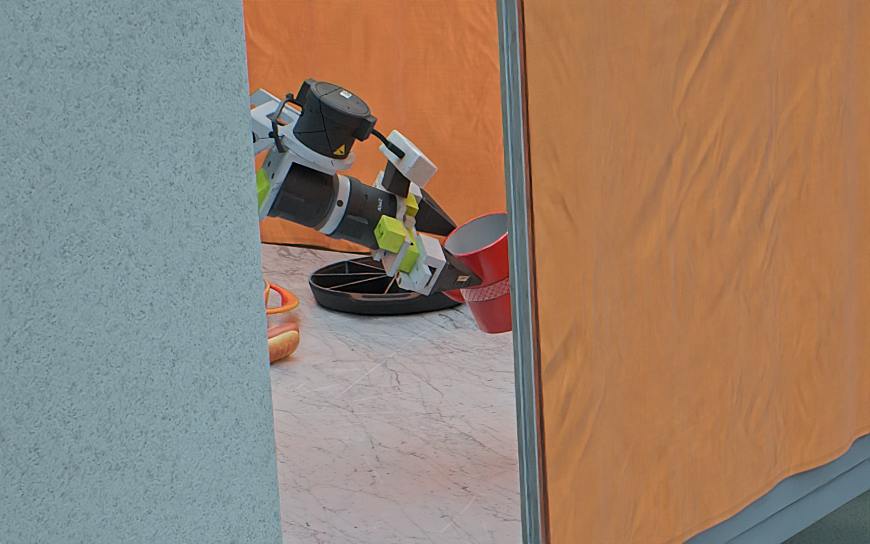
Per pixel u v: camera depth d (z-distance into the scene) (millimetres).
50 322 964
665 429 2321
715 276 2361
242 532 1076
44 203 953
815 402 2554
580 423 2194
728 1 2319
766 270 2440
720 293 2371
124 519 1012
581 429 2196
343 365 2994
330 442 2705
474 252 2534
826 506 2661
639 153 2227
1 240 937
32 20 937
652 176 2250
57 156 956
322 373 2964
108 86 975
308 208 2466
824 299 2538
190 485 1044
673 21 2254
